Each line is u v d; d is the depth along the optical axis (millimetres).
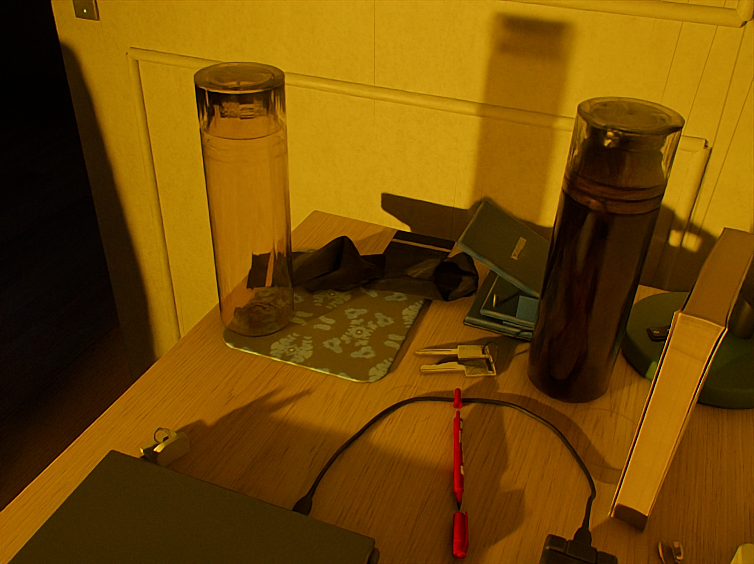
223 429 589
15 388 1681
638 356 662
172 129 1082
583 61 811
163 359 660
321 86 940
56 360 1767
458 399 615
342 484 546
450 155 933
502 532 514
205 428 590
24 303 1959
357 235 858
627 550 504
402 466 562
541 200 918
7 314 1916
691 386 441
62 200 2456
